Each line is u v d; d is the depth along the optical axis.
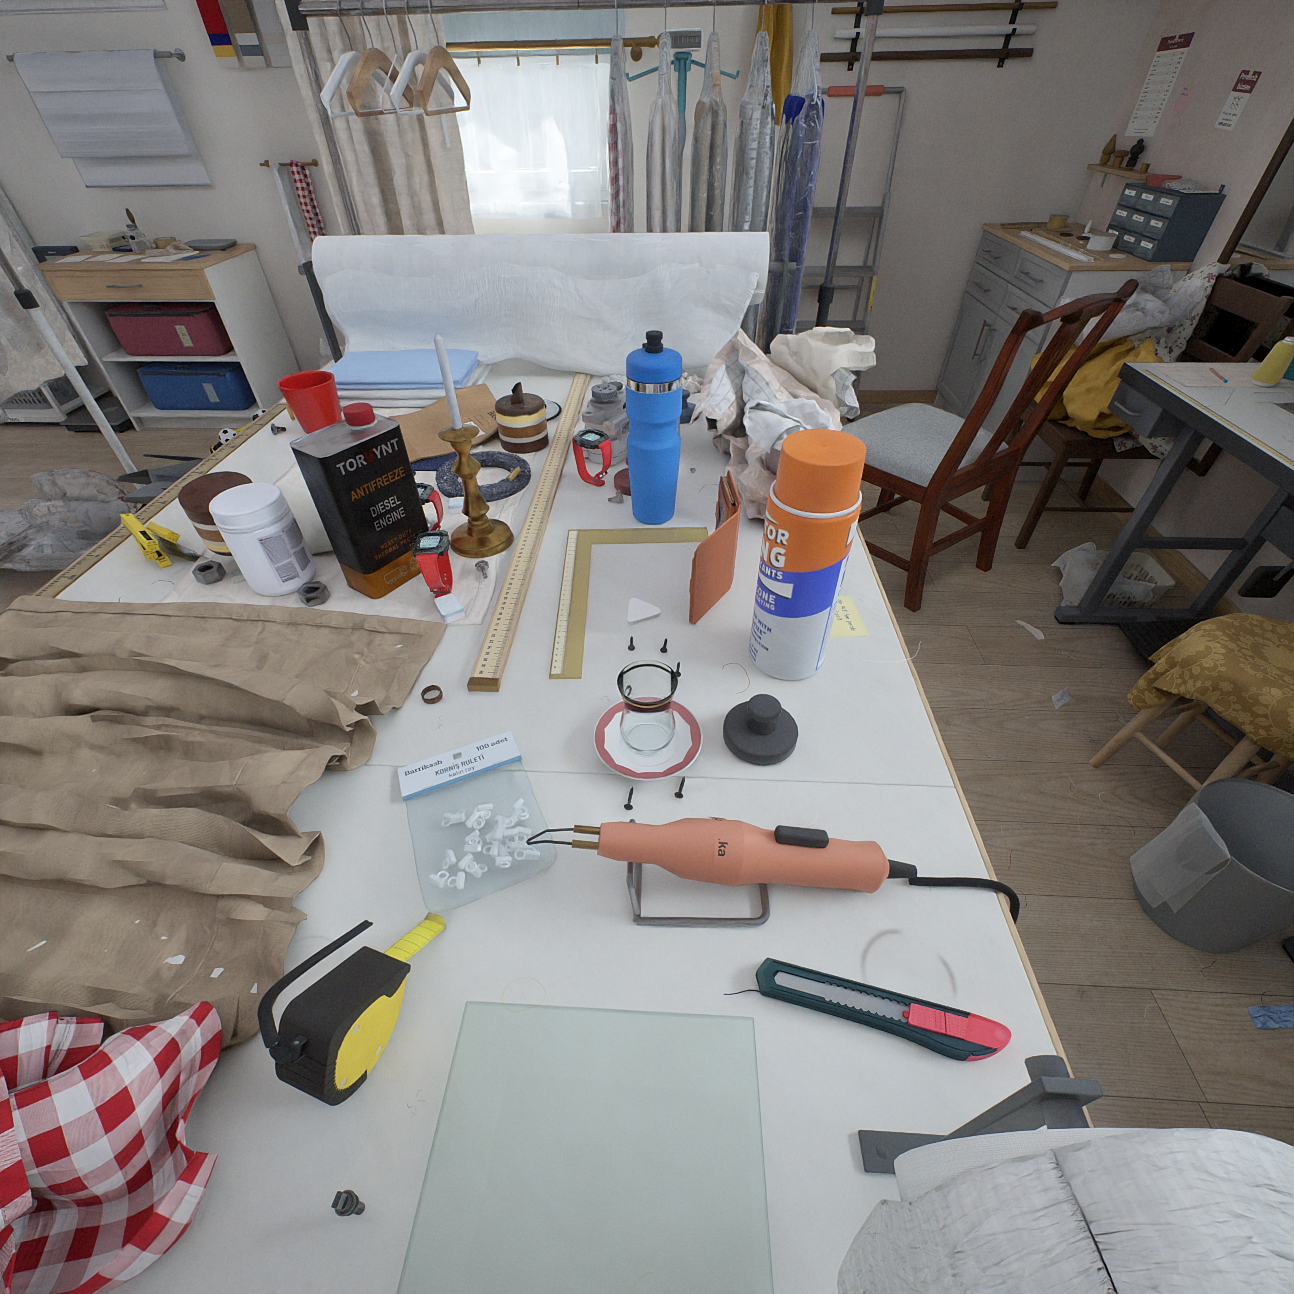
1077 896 1.400
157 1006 0.430
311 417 1.122
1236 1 2.103
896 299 3.196
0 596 2.305
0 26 2.686
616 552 0.851
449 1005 0.435
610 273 1.207
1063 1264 0.187
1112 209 2.682
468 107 1.574
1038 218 2.934
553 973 0.449
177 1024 0.377
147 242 3.007
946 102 2.679
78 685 0.608
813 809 0.547
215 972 0.454
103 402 3.561
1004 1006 0.429
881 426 2.087
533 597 0.780
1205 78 2.220
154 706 0.612
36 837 0.510
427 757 0.596
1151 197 2.259
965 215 2.942
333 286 1.245
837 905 0.483
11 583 2.366
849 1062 0.406
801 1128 0.381
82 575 0.831
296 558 0.774
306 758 0.548
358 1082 0.389
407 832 0.536
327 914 0.484
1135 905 1.383
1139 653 1.881
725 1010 0.430
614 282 1.217
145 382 3.269
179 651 0.684
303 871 0.510
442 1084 0.401
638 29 2.581
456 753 0.594
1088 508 2.306
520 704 0.645
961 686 1.887
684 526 0.898
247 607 0.760
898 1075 0.400
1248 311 1.930
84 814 0.512
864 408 3.486
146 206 3.106
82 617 0.754
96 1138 0.331
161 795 0.542
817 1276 0.334
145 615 0.760
